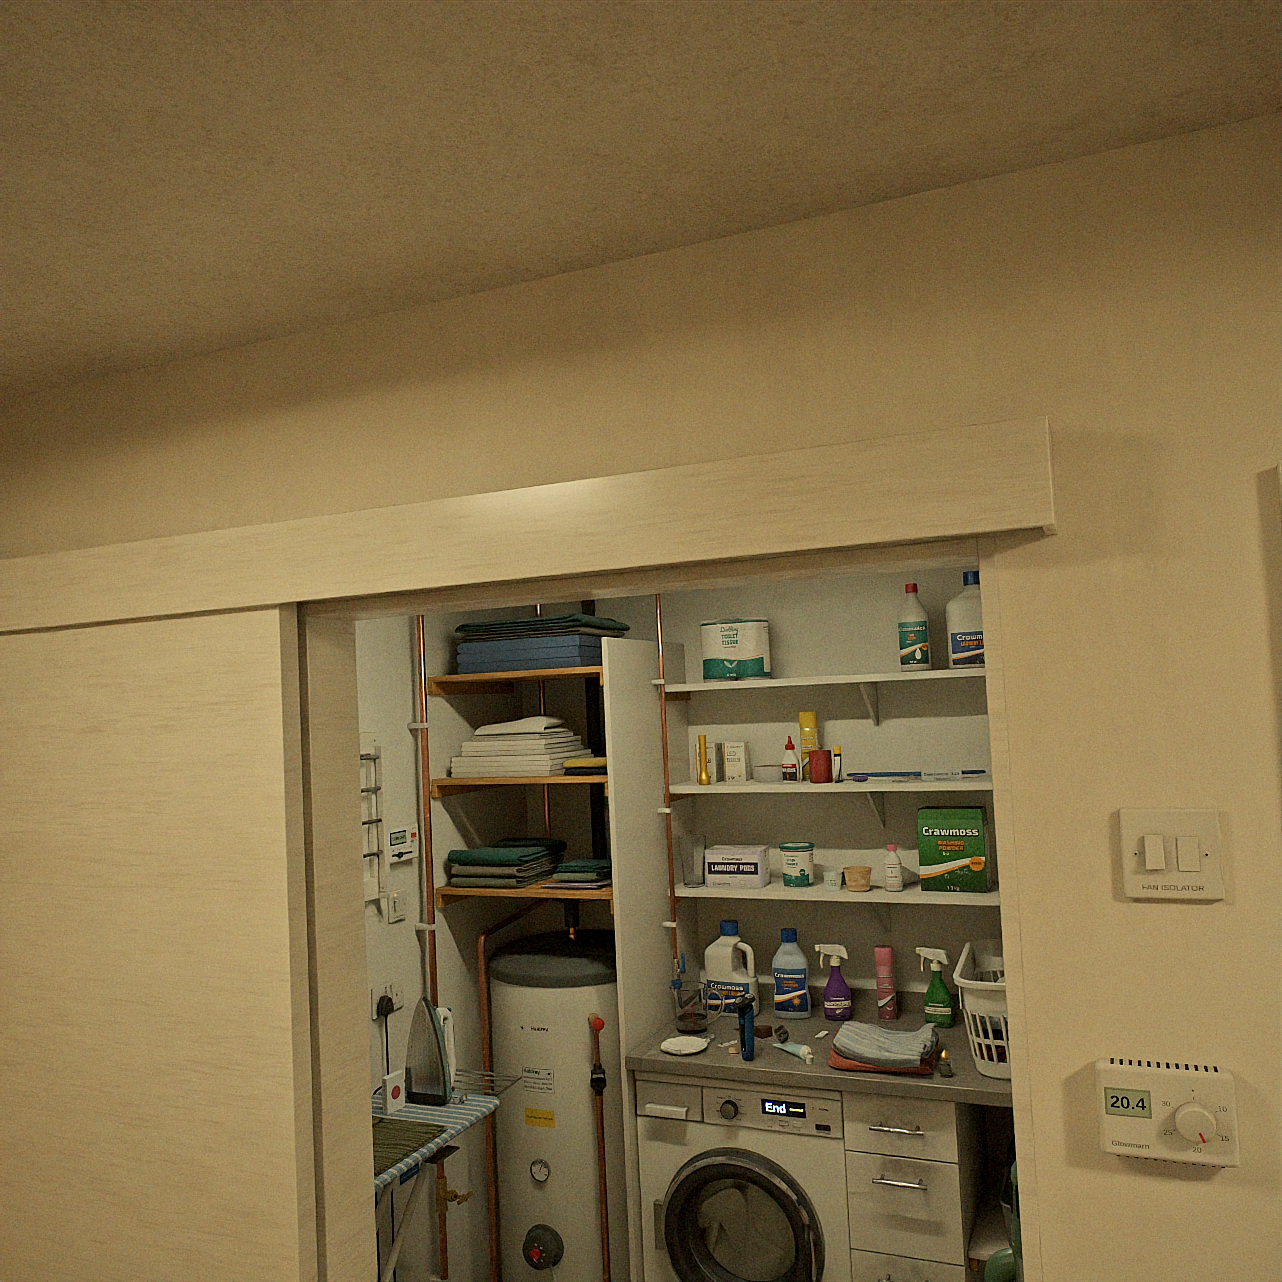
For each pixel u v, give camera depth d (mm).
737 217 1200
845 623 3506
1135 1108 1032
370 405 1442
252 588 1419
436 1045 2874
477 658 3393
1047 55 918
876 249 1178
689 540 1176
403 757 3292
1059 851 1088
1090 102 996
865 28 869
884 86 954
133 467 1612
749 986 3397
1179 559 1052
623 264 1299
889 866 3218
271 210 1132
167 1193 1469
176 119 953
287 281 1317
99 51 852
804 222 1211
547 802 3820
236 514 1530
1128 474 1072
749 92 953
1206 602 1042
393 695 3266
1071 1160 1075
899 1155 2807
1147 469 1066
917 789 3147
